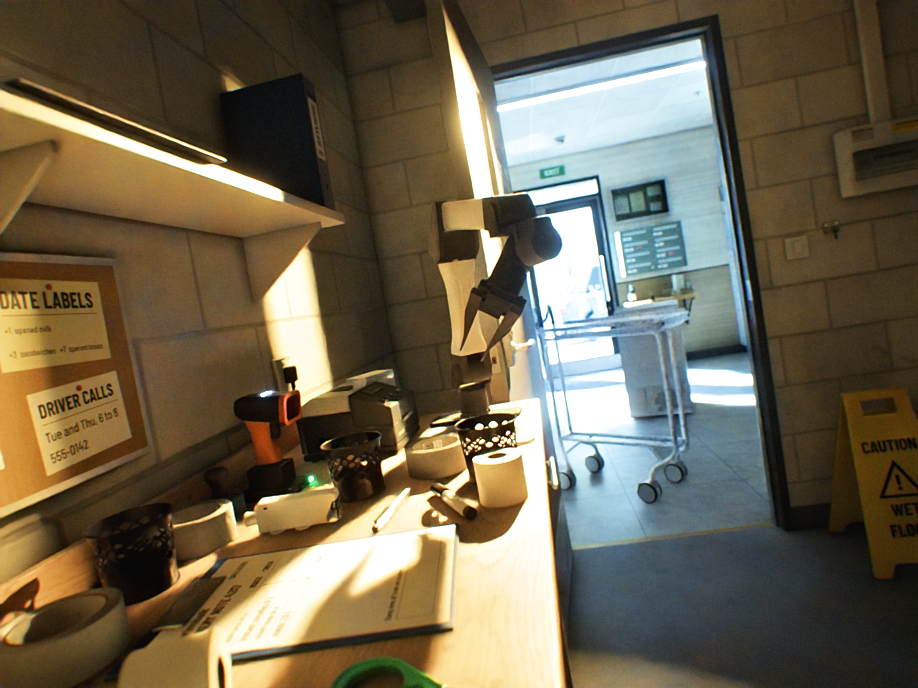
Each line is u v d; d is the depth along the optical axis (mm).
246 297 1263
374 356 2170
